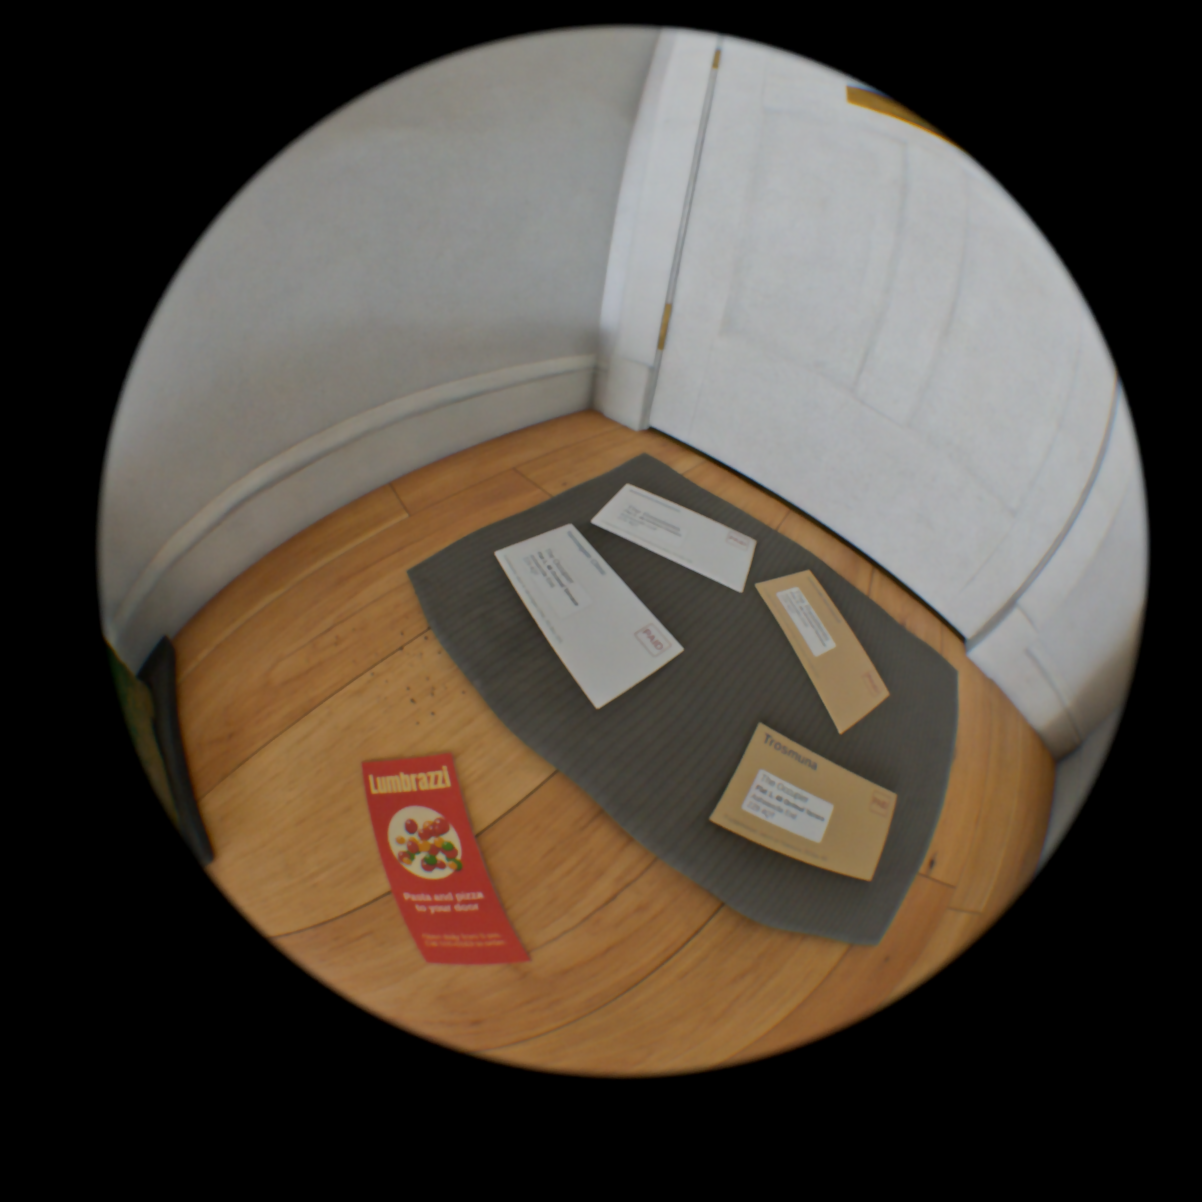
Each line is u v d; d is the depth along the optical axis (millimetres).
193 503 162
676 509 489
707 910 150
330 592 307
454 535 409
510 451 575
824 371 411
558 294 509
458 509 446
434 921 105
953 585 376
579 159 286
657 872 179
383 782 187
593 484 512
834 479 482
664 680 306
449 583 343
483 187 249
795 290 359
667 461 619
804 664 329
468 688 274
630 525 450
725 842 193
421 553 378
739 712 288
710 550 439
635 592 379
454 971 66
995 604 310
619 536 442
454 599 330
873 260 243
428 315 364
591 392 733
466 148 165
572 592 358
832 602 407
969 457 290
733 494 572
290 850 86
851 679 315
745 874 168
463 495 470
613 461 590
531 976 84
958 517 335
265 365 196
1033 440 176
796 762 246
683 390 599
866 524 472
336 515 399
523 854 177
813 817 202
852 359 367
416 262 284
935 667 332
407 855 146
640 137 270
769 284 380
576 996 71
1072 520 134
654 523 460
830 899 133
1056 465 145
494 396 546
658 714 281
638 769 239
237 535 252
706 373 548
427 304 349
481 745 239
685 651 332
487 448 575
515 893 149
